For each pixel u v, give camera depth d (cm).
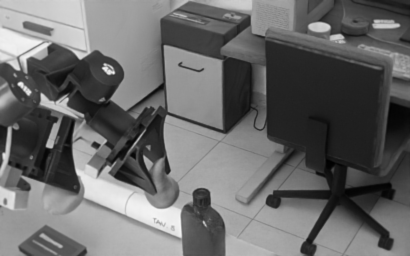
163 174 109.6
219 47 294.8
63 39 296.1
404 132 238.8
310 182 288.8
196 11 311.3
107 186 141.5
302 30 240.2
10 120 85.0
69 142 95.1
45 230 135.9
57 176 95.6
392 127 240.4
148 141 113.4
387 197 275.7
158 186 110.9
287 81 215.4
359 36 242.3
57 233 135.1
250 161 302.4
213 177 293.4
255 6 236.8
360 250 253.6
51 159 92.9
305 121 221.1
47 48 110.6
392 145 231.8
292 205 276.6
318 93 211.2
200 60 304.8
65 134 93.4
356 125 210.1
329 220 268.3
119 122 107.0
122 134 107.0
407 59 221.7
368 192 269.1
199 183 290.2
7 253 132.6
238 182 290.1
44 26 297.5
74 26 289.8
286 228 265.2
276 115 226.8
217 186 288.2
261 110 337.3
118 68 103.9
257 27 241.0
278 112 225.5
